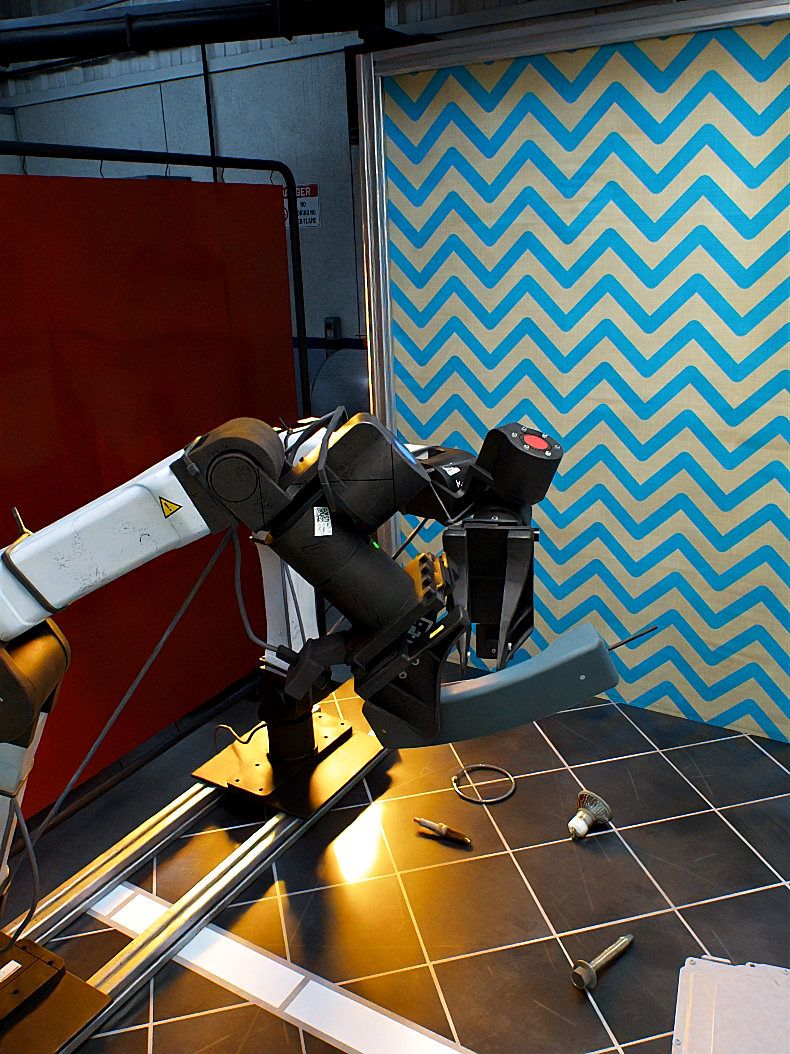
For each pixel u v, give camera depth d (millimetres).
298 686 675
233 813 1135
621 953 890
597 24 1062
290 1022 826
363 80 1248
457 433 1372
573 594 1349
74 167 5140
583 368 1233
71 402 1954
